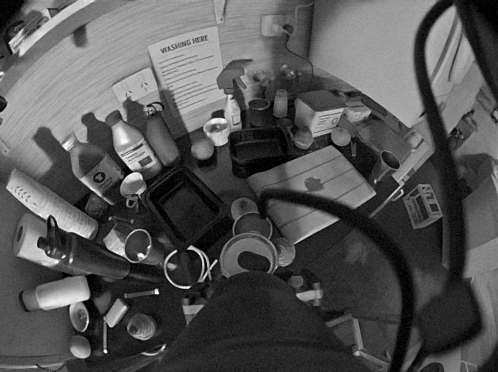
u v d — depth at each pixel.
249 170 0.519
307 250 0.411
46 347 0.180
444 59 0.140
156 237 0.440
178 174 0.487
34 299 0.201
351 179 0.486
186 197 0.487
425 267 1.129
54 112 0.250
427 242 1.228
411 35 0.172
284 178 0.495
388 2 0.139
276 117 0.631
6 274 0.158
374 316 0.704
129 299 0.368
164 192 0.486
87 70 0.239
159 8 0.211
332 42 0.400
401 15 0.146
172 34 0.296
